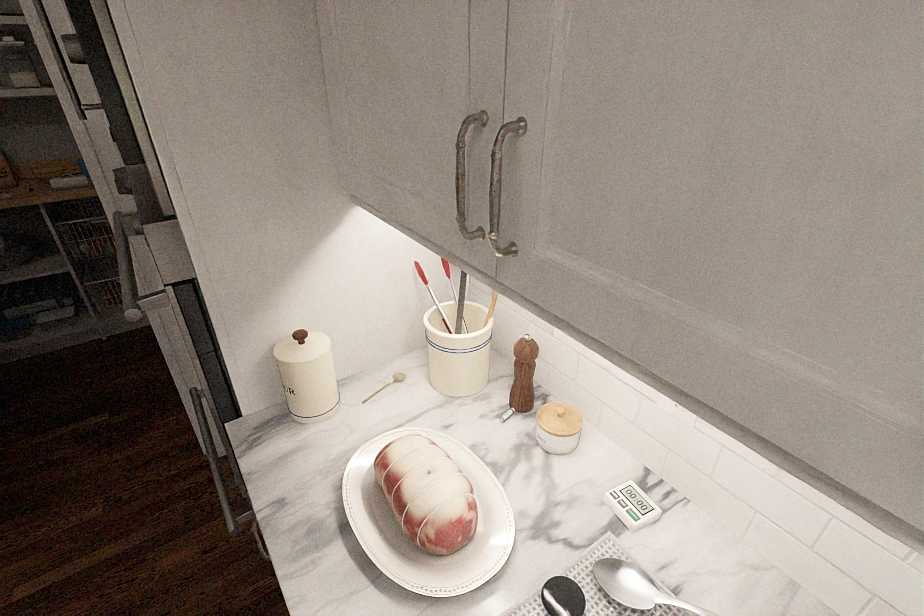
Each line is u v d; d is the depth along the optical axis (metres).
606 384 0.897
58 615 1.484
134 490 1.898
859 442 0.281
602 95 0.367
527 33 0.401
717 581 0.688
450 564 0.696
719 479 0.746
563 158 0.419
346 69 0.738
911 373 0.257
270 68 0.750
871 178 0.246
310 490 0.825
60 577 1.589
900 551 0.561
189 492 1.891
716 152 0.308
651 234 0.367
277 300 0.925
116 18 0.622
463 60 0.494
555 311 0.478
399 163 0.683
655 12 0.314
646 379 0.428
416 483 0.714
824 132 0.257
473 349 0.980
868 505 0.305
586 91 0.378
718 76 0.293
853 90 0.242
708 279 0.339
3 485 1.917
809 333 0.293
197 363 0.908
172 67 0.678
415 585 0.657
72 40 0.703
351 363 1.100
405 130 0.640
